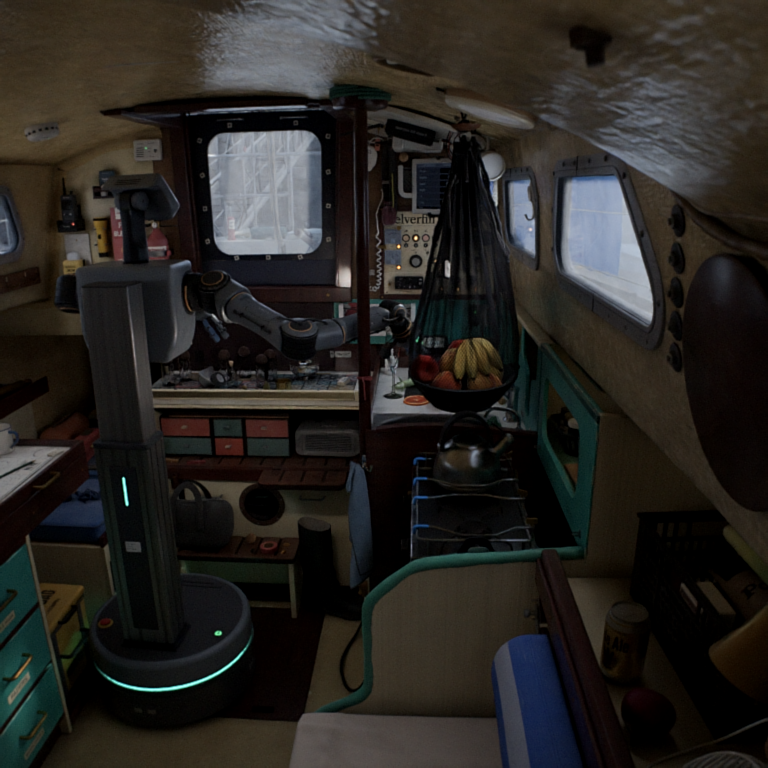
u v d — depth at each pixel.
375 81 1.428
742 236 0.603
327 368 2.755
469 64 0.394
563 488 1.466
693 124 0.320
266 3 0.378
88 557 2.248
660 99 0.298
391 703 1.374
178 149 2.532
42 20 0.985
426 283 1.642
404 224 2.570
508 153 2.016
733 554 1.181
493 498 1.608
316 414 2.819
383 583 1.298
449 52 0.375
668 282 0.840
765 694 0.447
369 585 1.951
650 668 1.010
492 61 0.360
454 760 1.230
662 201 0.811
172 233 2.645
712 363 0.684
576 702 0.911
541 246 1.729
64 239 2.667
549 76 0.343
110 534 1.885
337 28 0.397
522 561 1.261
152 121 2.222
